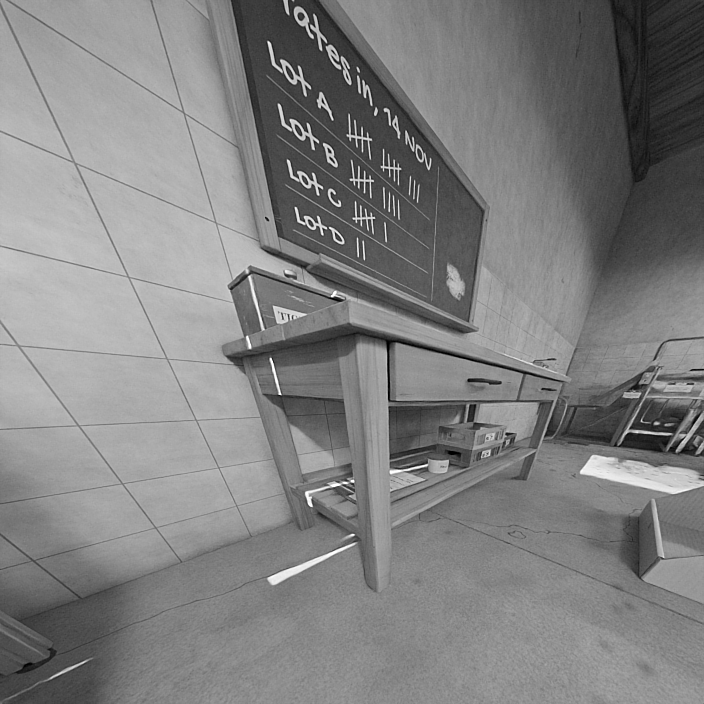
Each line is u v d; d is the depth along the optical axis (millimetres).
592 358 3270
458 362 515
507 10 867
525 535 985
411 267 949
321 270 710
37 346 454
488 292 1413
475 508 1205
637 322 2881
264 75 513
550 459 2201
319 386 462
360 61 615
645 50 1496
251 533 907
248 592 667
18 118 372
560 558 852
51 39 368
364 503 519
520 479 1646
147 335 545
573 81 1261
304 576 731
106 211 453
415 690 460
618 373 3161
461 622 601
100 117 416
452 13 744
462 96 865
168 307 552
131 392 560
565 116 1322
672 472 1919
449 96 832
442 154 860
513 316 1739
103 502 594
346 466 1028
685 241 2453
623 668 510
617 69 1513
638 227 2608
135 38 413
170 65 445
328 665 497
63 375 486
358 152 684
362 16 603
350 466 1004
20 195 394
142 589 666
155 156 468
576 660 522
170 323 563
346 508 662
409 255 923
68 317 466
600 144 1717
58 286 447
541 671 499
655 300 2728
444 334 427
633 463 2159
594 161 1748
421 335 388
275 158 571
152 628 560
